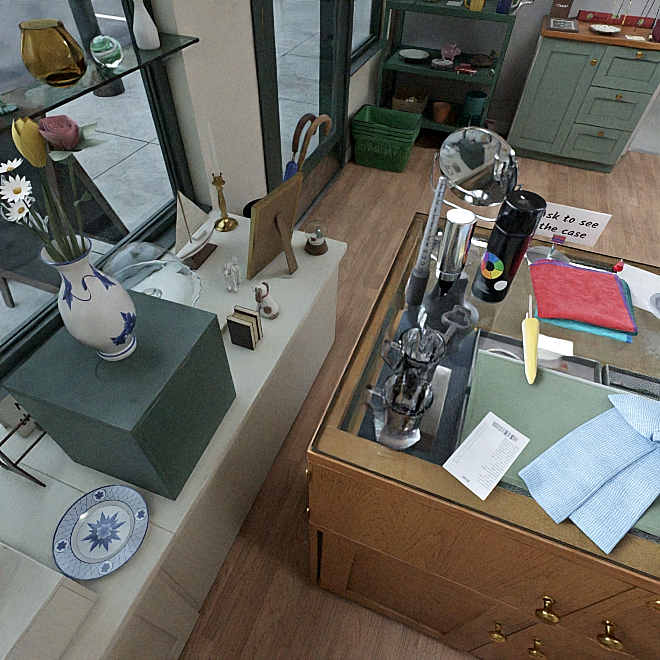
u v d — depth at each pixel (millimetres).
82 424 736
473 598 792
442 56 3046
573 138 2955
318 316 1547
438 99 3472
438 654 1181
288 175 1607
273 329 1236
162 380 746
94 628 751
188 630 1135
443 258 734
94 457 866
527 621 771
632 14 2724
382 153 2924
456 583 754
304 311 1288
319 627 1215
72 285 648
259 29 1572
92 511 877
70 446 868
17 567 671
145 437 726
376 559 843
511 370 691
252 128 1748
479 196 799
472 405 644
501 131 3454
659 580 498
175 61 1285
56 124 517
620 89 2690
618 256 2413
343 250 1500
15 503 890
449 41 3175
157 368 763
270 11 1631
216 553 1230
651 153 3294
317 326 1574
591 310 750
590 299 772
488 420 627
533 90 2847
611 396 648
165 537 854
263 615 1231
